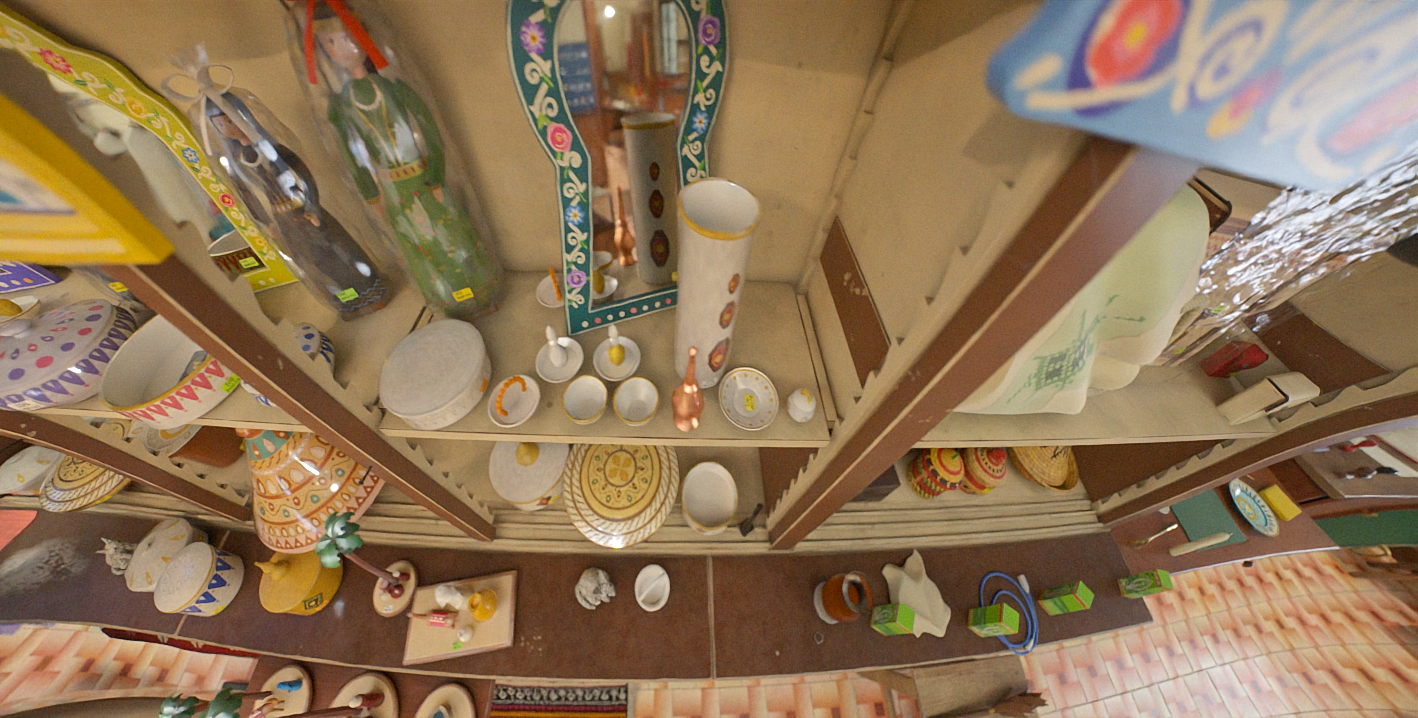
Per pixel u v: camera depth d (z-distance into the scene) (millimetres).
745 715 1277
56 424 422
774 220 533
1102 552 837
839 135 442
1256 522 916
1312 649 1395
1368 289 438
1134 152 154
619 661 680
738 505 828
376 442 428
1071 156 186
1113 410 517
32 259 166
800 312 584
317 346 426
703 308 378
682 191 339
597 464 749
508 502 771
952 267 271
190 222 229
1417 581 1616
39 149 130
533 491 745
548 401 463
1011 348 270
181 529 656
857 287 433
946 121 288
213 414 412
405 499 780
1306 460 975
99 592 621
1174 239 267
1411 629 1477
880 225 390
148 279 204
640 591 733
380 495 780
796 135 443
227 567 650
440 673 642
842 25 358
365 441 410
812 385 505
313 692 624
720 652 699
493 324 527
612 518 699
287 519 593
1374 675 1353
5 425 383
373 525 744
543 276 589
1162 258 276
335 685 636
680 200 331
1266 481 1008
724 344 432
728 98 412
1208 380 574
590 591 694
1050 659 1395
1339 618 1479
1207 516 924
